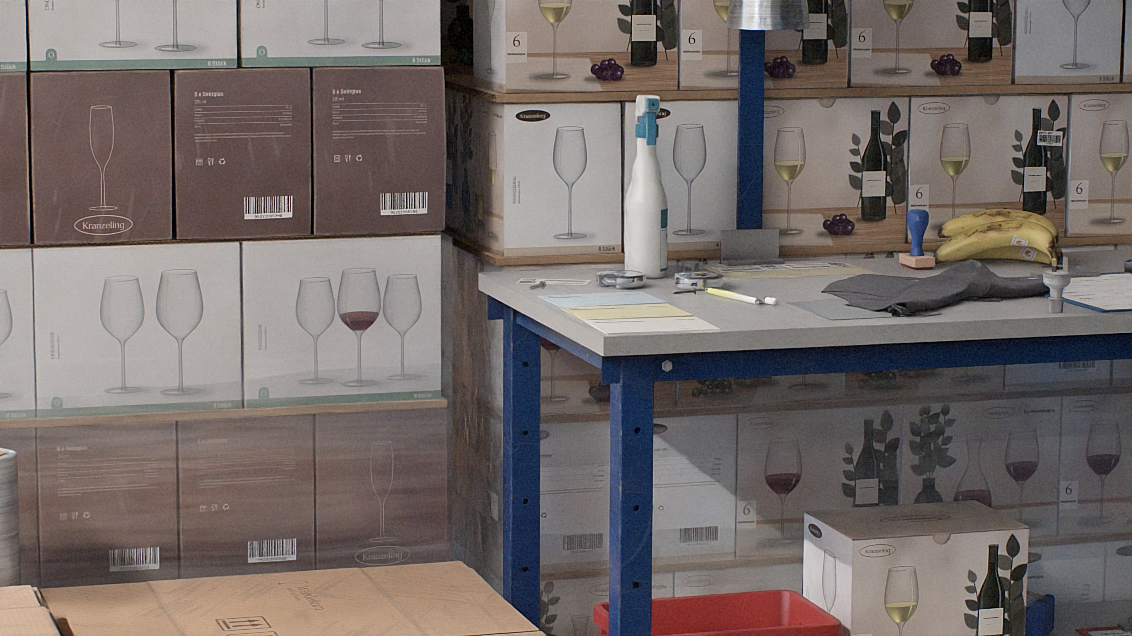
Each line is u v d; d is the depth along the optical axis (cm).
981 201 438.1
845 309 379.7
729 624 403.3
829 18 426.5
